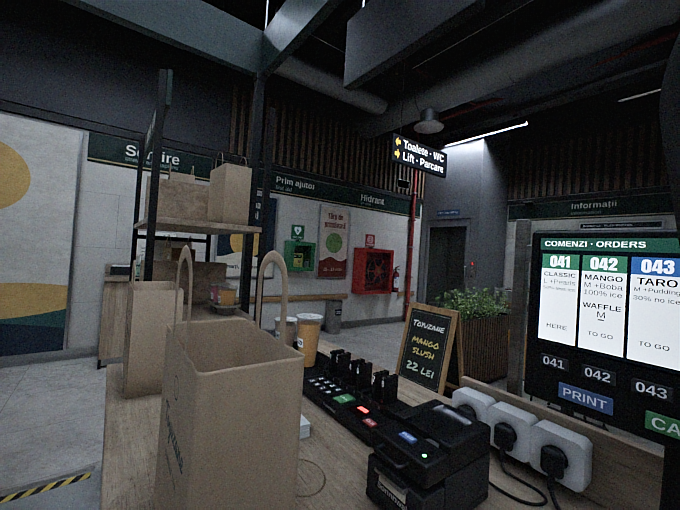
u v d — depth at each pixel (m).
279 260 0.463
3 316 2.942
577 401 0.440
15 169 2.963
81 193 3.268
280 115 4.560
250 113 4.262
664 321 0.380
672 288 0.376
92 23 3.279
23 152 2.991
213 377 0.321
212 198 1.474
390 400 0.761
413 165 4.331
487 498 0.534
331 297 5.162
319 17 1.612
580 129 5.136
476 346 3.103
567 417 0.586
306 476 0.558
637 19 2.558
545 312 0.482
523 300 0.708
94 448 1.902
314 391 0.835
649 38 3.436
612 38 2.745
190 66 3.831
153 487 0.513
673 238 0.379
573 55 2.986
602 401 0.419
